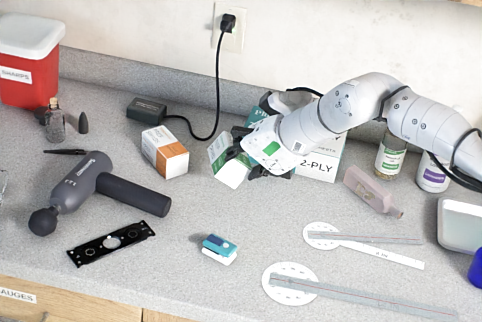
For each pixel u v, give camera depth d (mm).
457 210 1512
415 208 1513
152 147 1500
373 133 1659
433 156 1079
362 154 1639
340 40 1555
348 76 1604
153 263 1310
